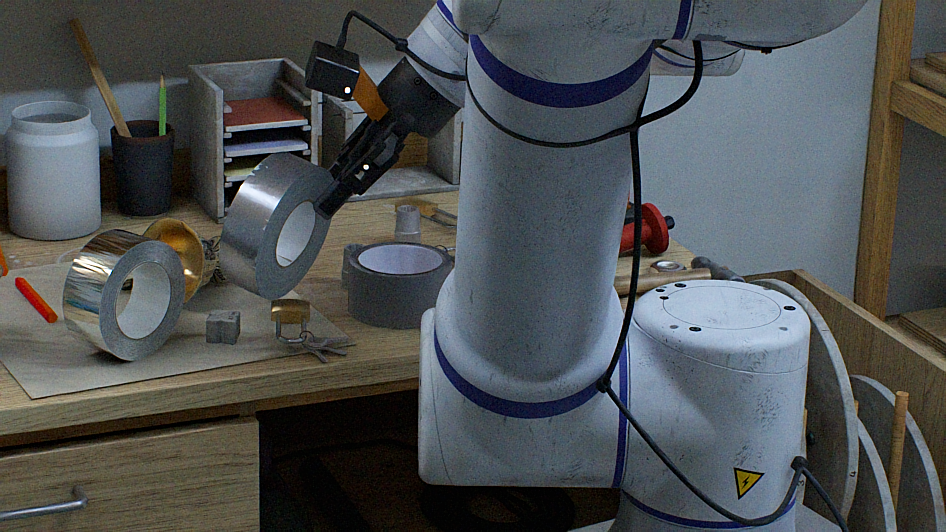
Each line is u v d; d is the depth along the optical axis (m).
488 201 1.699
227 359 2.285
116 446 2.231
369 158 2.189
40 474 2.209
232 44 2.749
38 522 2.225
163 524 2.280
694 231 3.103
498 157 1.646
